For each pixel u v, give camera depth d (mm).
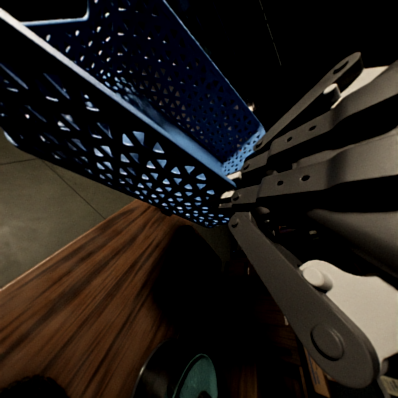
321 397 845
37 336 222
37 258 672
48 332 231
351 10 1938
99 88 54
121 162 98
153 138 72
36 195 747
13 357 200
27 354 209
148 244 437
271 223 2260
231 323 1310
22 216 682
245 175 89
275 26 2481
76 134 81
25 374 203
